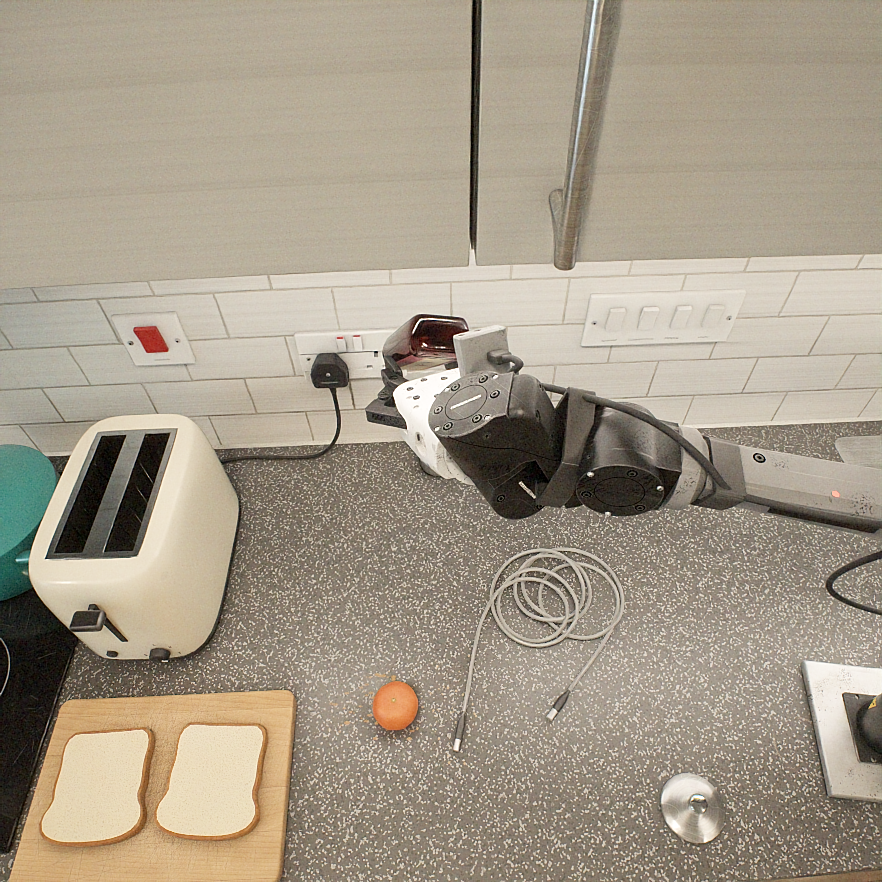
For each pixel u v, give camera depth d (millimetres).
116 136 310
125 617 671
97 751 667
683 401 958
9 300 764
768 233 368
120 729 682
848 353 892
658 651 764
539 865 621
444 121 312
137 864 607
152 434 765
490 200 346
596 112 270
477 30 298
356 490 936
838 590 811
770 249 377
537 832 640
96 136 309
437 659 765
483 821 648
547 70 295
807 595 807
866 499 382
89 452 746
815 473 393
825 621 783
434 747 698
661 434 400
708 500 391
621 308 799
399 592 825
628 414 401
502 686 741
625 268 767
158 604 670
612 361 887
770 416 993
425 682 746
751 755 683
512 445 396
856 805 645
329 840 639
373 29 279
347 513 909
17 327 797
